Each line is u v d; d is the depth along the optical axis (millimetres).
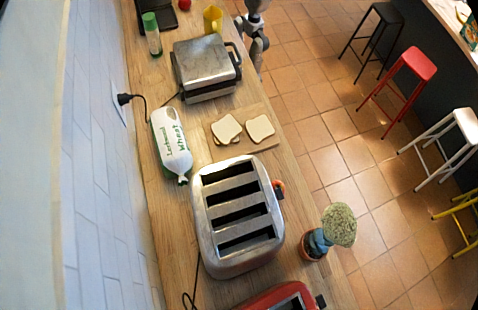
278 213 675
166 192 876
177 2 1359
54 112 342
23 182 237
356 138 2156
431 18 1899
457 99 1864
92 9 650
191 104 1051
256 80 1135
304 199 901
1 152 207
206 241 630
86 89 481
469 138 1438
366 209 1873
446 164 1639
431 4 1663
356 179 1980
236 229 647
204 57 1010
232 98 1080
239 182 705
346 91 2391
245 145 956
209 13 1171
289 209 881
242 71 1105
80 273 290
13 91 245
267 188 704
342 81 2447
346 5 3079
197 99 1022
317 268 799
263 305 574
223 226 719
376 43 2066
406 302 1584
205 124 986
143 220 735
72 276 269
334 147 2097
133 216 631
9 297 168
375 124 2242
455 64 1798
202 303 733
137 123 992
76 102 412
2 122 216
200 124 1010
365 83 2465
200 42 1048
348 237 558
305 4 2992
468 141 1440
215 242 629
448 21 1593
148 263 659
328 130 2170
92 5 658
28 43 294
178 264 777
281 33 2697
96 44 631
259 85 1123
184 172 847
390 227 1820
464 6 1836
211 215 658
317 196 1894
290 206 886
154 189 878
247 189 751
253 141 956
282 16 2838
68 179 322
